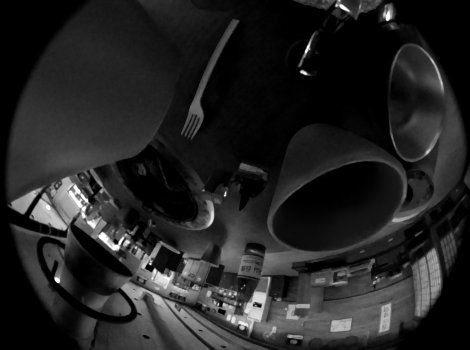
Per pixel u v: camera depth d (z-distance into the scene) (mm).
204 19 66
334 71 75
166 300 3990
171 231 503
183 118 153
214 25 71
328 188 138
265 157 161
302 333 1646
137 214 498
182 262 6100
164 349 678
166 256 3301
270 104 119
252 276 260
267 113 126
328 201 128
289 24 58
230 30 71
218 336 2058
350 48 51
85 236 155
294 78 95
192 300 5147
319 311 1814
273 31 67
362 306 1177
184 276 4387
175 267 3059
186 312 3531
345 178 120
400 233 939
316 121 115
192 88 124
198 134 164
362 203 88
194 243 512
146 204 396
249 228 287
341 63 67
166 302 3545
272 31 68
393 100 55
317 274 1866
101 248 190
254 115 131
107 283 101
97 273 92
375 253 1190
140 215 536
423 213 594
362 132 100
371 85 51
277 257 2339
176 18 63
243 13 58
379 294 1037
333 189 132
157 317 1666
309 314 1521
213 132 157
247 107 127
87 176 3902
